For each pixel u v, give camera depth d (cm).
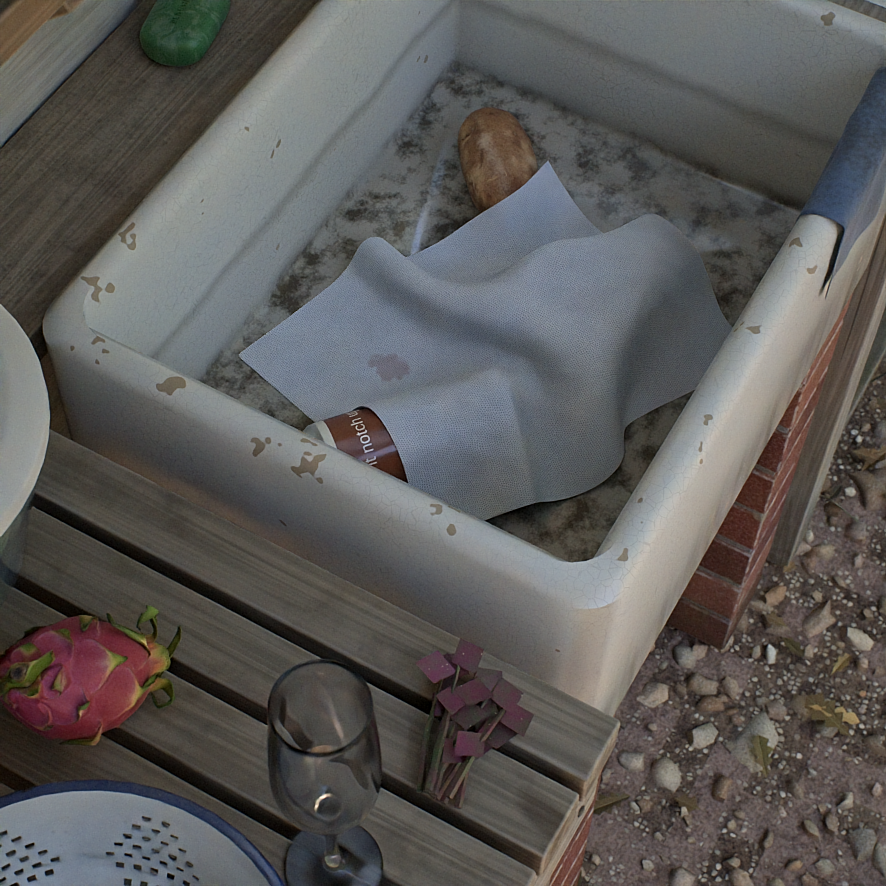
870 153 136.9
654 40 156.5
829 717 207.8
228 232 143.1
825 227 133.2
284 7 148.6
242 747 111.9
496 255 158.8
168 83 143.6
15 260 133.2
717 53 153.9
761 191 163.3
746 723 208.8
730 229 161.4
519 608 119.4
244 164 140.4
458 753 109.3
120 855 101.8
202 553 119.6
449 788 109.0
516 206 157.3
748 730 207.9
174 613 117.1
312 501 123.3
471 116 162.5
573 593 116.0
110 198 136.7
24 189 137.1
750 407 132.3
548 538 143.1
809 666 213.1
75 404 131.1
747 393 127.6
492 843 110.8
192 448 126.6
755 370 126.7
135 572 118.7
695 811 202.6
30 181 137.5
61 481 122.5
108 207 136.2
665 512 119.7
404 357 152.7
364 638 116.3
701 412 123.6
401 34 157.2
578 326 145.8
